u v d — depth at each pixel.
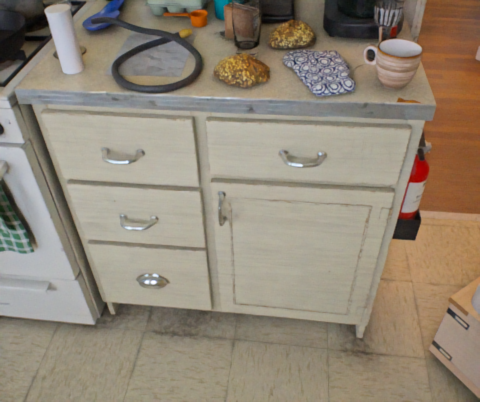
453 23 3.430
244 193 1.154
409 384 1.446
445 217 1.965
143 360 1.533
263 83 0.995
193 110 0.987
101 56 1.112
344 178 1.084
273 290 1.398
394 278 1.745
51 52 1.137
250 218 1.210
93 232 1.325
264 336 1.582
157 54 1.110
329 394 1.432
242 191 1.151
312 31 1.107
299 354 1.531
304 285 1.363
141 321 1.641
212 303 1.505
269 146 1.050
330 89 0.938
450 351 1.409
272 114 0.969
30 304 1.539
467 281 1.724
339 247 1.239
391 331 1.583
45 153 1.183
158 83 1.009
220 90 0.980
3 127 1.064
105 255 1.388
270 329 1.601
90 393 1.457
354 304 1.391
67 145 1.124
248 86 0.975
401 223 1.310
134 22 1.258
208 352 1.546
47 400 1.443
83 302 1.492
